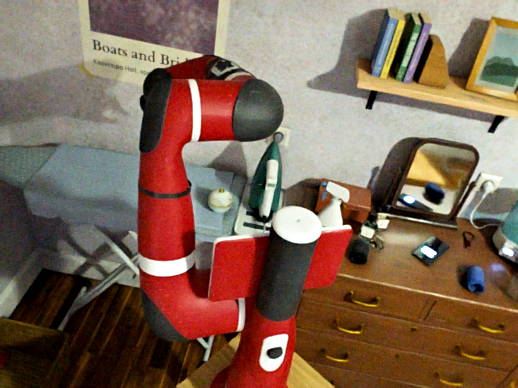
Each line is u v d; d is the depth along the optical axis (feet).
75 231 7.067
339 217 4.726
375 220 4.941
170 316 2.740
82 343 6.734
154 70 3.534
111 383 6.332
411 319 5.007
